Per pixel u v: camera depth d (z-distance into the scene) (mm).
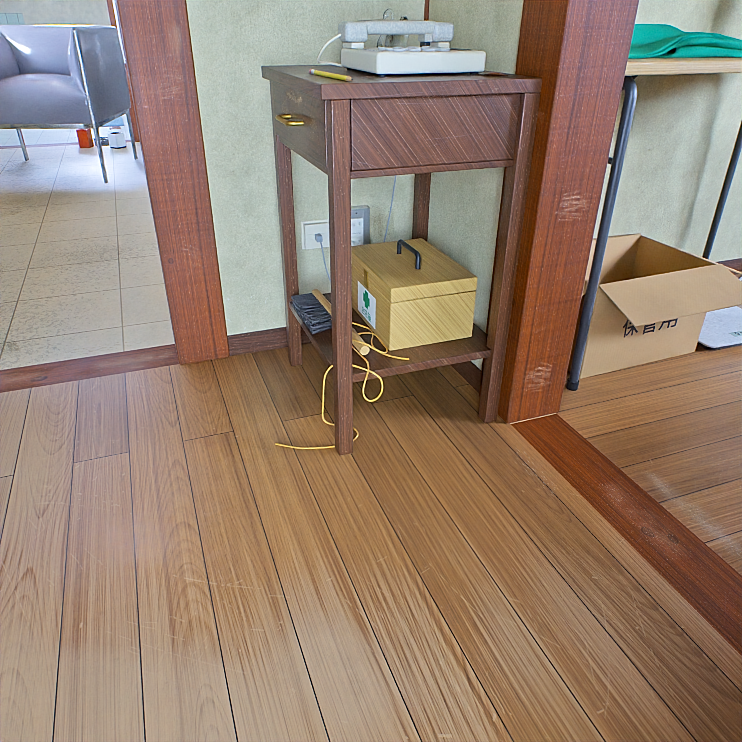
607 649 851
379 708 777
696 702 786
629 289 1378
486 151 1035
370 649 849
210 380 1479
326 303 1353
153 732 749
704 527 1058
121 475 1170
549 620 892
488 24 1149
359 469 1190
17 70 3346
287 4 1256
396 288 1174
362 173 975
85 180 3297
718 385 1473
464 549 1011
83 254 2263
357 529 1049
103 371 1514
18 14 5963
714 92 1732
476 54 1025
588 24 959
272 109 1255
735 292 1427
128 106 3618
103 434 1285
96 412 1356
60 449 1239
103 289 1972
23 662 829
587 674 819
